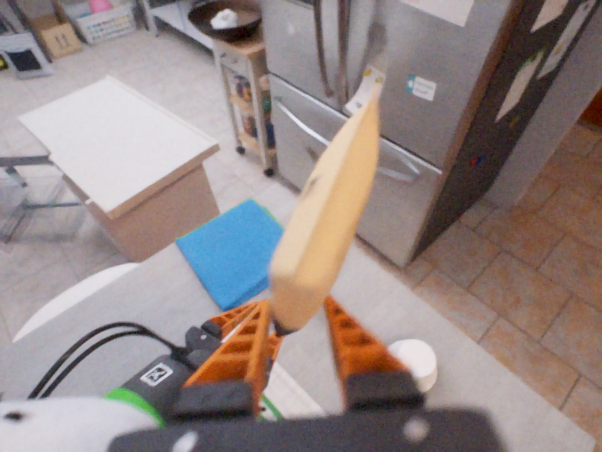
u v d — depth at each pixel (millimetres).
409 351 451
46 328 530
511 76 935
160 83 2832
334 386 463
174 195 1385
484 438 91
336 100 1230
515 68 918
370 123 120
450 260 1652
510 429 425
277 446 92
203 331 404
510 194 1765
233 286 560
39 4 3253
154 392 289
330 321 165
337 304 183
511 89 1006
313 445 91
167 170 1158
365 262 587
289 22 1192
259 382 137
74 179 1145
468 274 1600
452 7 763
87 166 1186
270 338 420
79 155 1226
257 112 1695
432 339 499
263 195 696
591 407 1238
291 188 2000
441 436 92
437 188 1107
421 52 880
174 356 322
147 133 1296
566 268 1602
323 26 1084
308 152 1573
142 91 2760
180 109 2573
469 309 1490
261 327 162
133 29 3479
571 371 1316
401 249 1434
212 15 1592
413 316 522
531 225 1769
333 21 1042
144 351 502
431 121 972
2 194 1626
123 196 1086
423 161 1086
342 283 562
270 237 622
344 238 111
